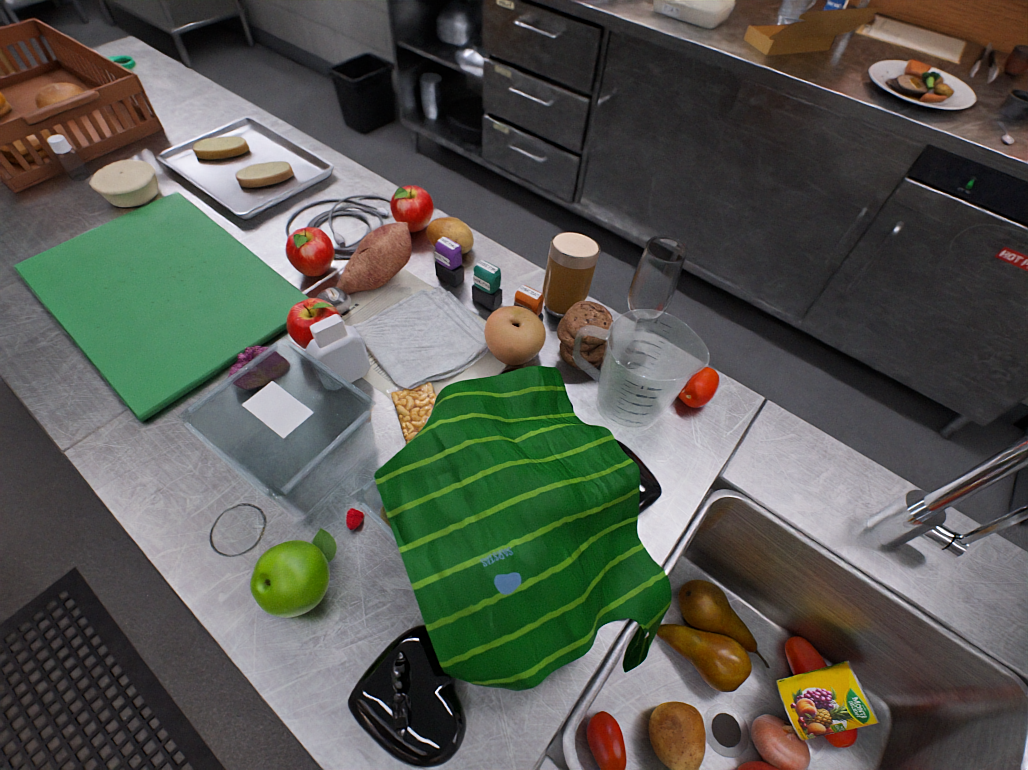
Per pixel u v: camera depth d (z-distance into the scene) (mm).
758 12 1710
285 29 3185
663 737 684
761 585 782
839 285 1703
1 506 1521
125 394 715
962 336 1555
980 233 1367
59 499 1544
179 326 792
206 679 1293
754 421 760
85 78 1225
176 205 965
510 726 523
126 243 897
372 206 999
